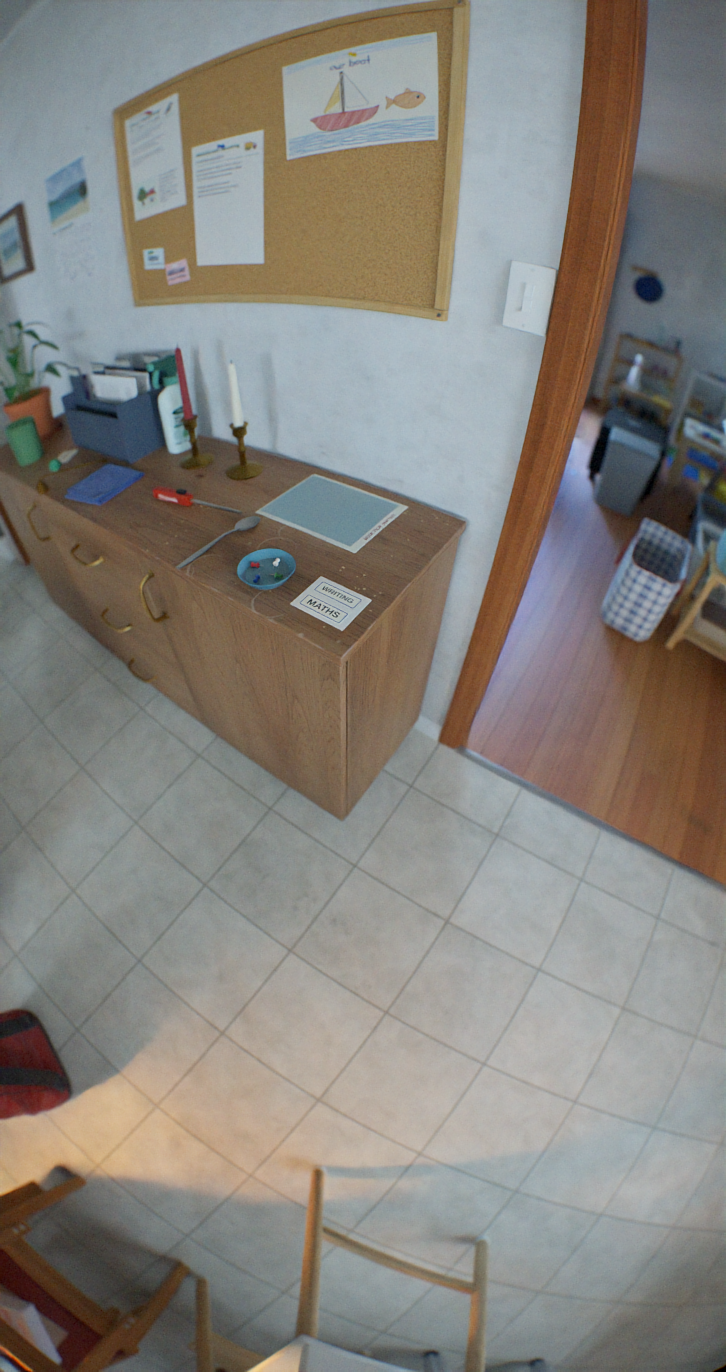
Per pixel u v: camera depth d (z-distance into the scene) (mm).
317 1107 798
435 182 455
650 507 2566
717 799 1327
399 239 557
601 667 1711
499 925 1122
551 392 621
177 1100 775
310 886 1198
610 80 210
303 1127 758
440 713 1414
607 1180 577
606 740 1500
